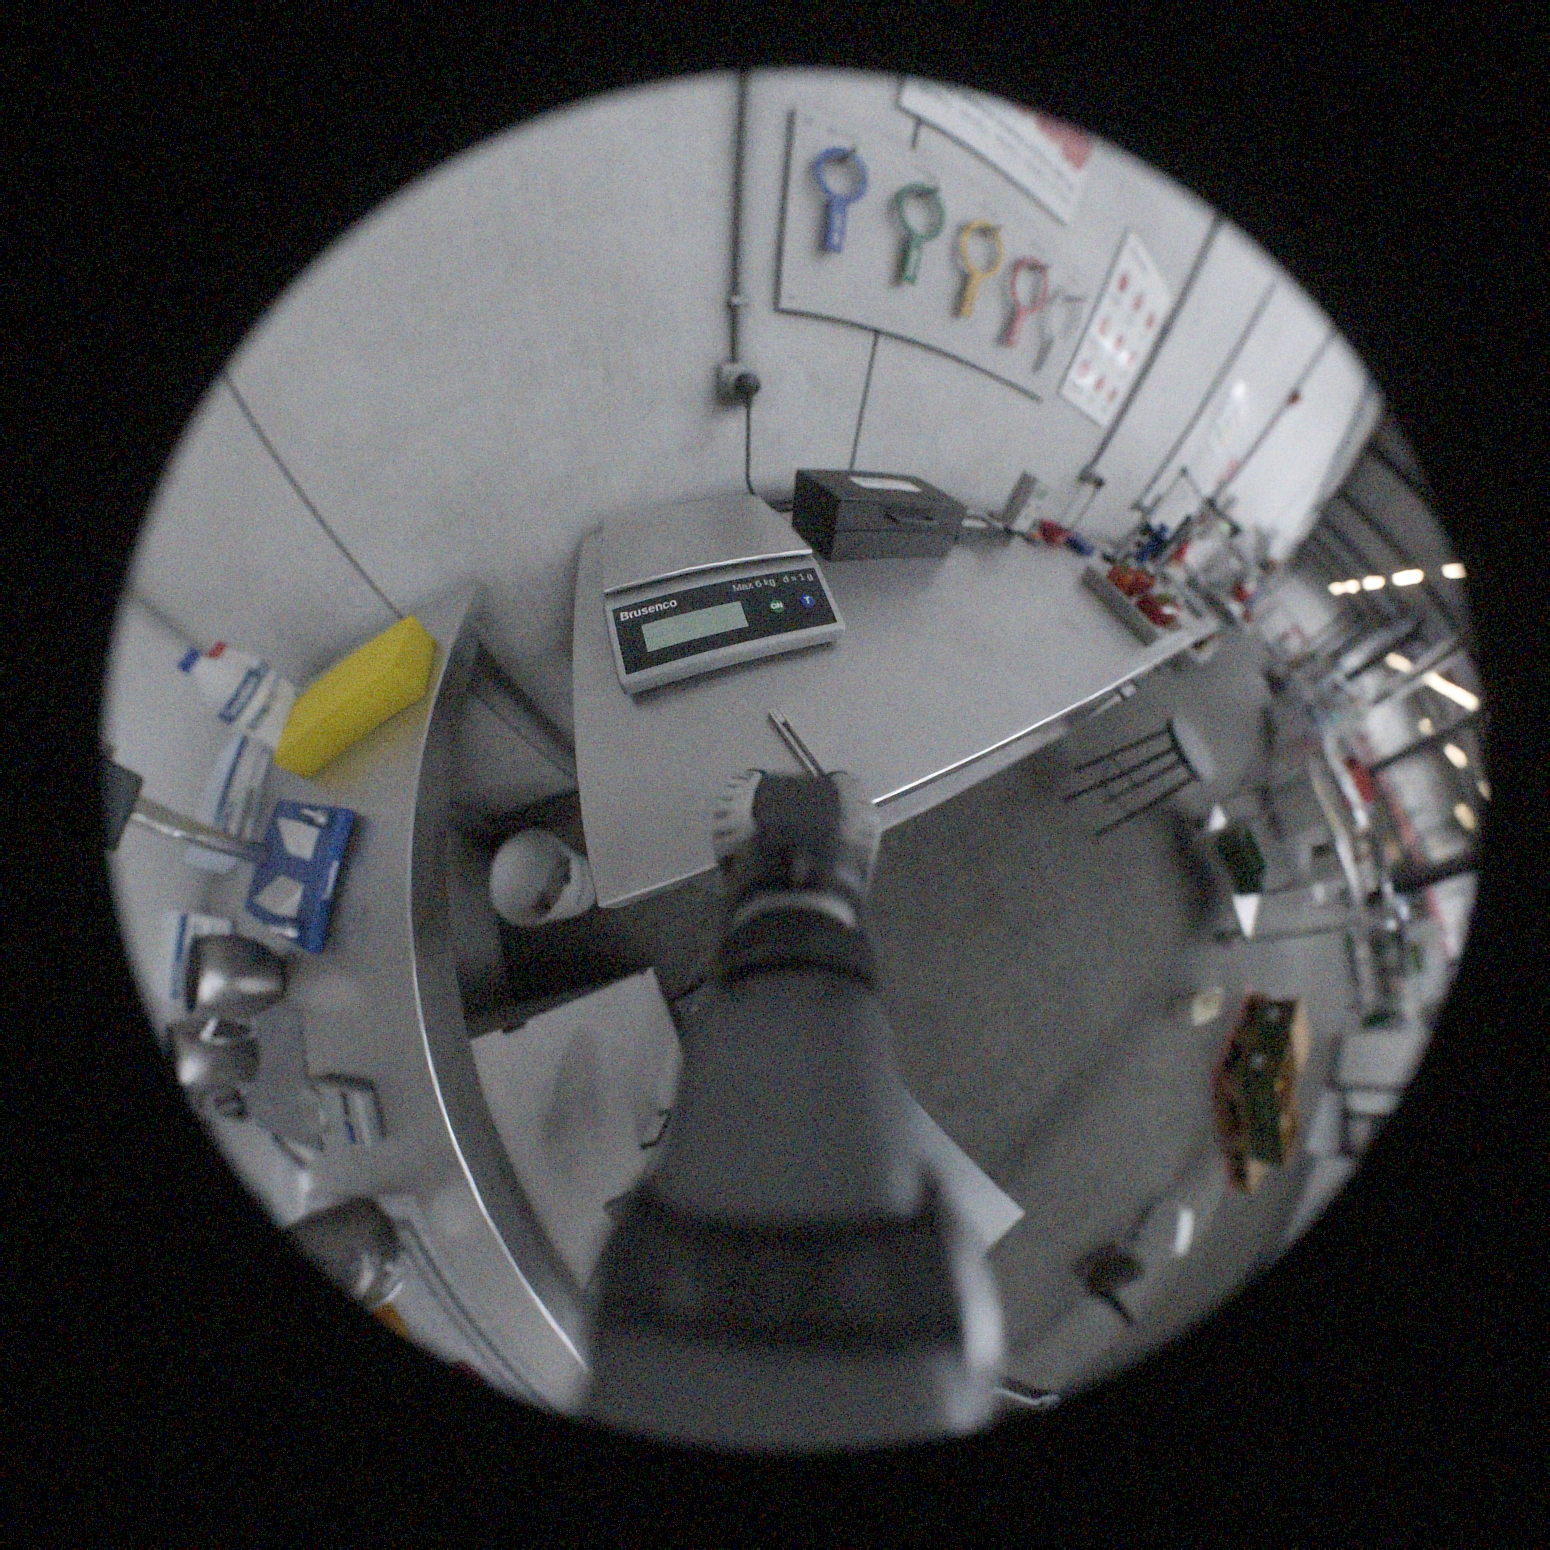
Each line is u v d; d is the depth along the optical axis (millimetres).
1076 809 1281
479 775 785
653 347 236
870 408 411
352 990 113
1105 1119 600
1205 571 1857
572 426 286
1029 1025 834
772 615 300
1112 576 531
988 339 285
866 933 984
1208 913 1035
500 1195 82
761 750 271
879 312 246
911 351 317
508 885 752
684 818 237
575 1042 357
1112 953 957
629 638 264
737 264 157
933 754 286
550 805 1066
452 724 324
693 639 278
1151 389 329
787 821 73
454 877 719
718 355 275
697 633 279
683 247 124
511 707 666
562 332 169
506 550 386
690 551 293
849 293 216
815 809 75
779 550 304
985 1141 626
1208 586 1649
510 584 439
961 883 1085
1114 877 1127
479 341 124
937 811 1213
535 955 816
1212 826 1097
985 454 542
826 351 304
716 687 298
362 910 149
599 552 410
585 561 396
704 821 238
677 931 931
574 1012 397
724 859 108
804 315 245
